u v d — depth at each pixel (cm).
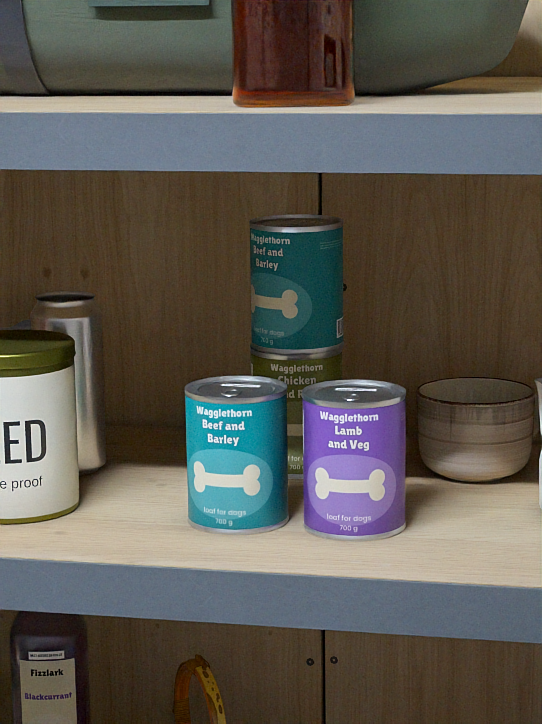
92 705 198.7
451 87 159.7
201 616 144.8
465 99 145.1
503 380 172.4
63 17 148.1
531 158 131.8
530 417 166.2
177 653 195.3
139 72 151.4
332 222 168.5
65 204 187.4
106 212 186.6
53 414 155.7
